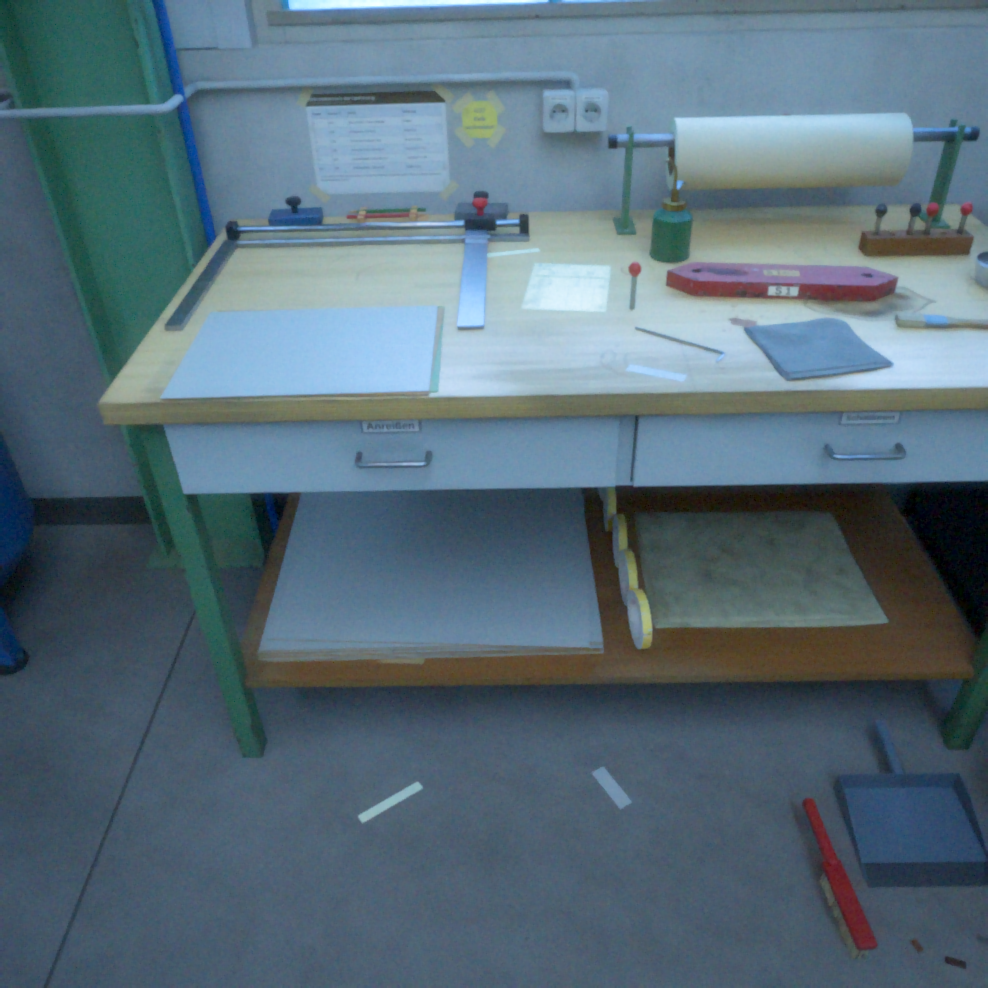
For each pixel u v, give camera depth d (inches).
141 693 80.30
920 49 70.61
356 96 73.03
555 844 67.20
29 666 83.30
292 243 70.98
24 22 66.75
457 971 59.80
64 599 90.68
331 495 87.31
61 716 78.37
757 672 69.06
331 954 60.93
